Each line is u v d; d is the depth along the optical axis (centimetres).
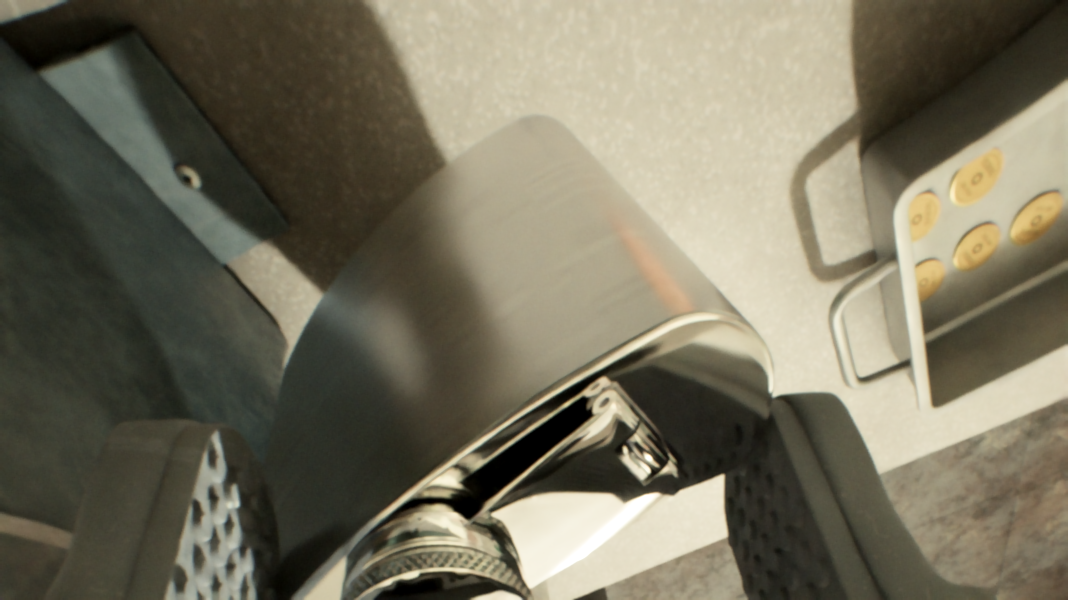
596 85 28.1
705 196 32.6
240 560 7.9
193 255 28.1
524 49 26.7
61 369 19.8
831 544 7.1
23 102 23.8
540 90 27.8
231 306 29.3
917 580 6.8
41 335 19.7
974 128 29.0
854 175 33.3
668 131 30.0
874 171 31.4
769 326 39.1
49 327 20.1
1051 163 34.8
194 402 24.6
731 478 9.6
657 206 32.5
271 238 29.5
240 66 25.7
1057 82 27.4
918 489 198.7
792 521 7.6
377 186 29.3
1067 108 33.1
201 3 24.7
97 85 25.4
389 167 28.8
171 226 27.5
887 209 31.4
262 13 24.9
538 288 8.8
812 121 31.0
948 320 41.0
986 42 30.5
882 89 30.6
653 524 50.6
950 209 35.4
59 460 18.5
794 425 8.1
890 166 30.4
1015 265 38.9
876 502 7.5
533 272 9.2
